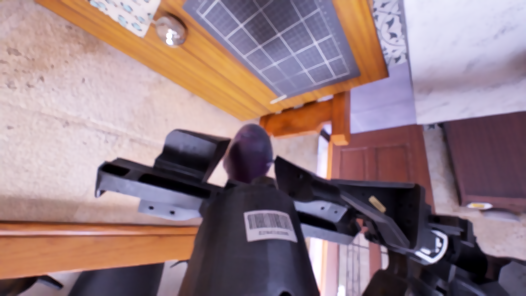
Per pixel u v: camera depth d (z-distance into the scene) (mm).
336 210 125
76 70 383
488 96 333
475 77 299
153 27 345
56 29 367
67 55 375
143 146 459
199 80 485
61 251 327
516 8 204
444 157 1601
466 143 1251
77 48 388
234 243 62
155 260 433
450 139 1408
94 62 406
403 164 1607
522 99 326
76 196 362
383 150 1770
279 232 69
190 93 572
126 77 448
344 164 1999
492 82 303
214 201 91
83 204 368
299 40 315
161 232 448
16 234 295
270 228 69
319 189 127
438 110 395
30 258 301
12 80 320
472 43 248
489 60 267
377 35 287
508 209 1188
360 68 354
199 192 105
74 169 364
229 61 398
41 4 339
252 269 54
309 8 262
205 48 373
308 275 62
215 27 319
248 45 344
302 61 358
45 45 354
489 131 1199
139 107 462
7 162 306
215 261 58
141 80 472
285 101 511
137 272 435
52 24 364
